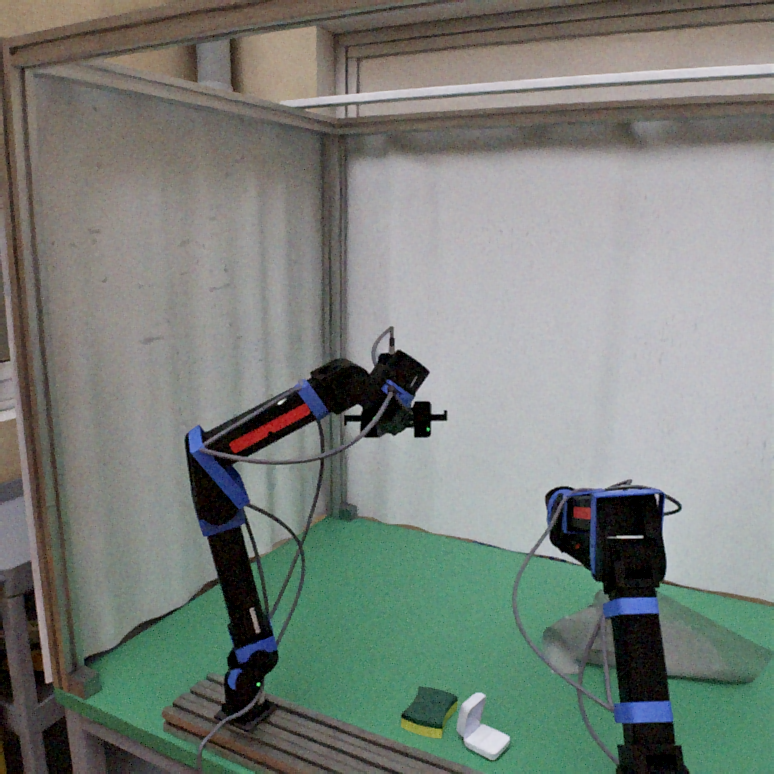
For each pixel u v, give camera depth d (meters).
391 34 2.256
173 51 2.320
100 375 1.284
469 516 1.856
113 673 1.275
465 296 1.747
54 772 1.846
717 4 1.831
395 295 1.824
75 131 1.173
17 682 1.448
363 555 1.765
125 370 1.332
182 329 1.453
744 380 1.490
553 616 1.491
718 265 1.470
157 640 1.383
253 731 1.076
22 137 1.031
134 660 1.316
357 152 1.808
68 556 1.187
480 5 2.023
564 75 2.066
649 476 1.612
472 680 1.274
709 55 1.885
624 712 0.863
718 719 1.166
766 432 1.494
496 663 1.326
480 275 1.722
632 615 0.895
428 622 1.465
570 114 1.510
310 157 1.771
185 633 1.410
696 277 1.499
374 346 1.160
